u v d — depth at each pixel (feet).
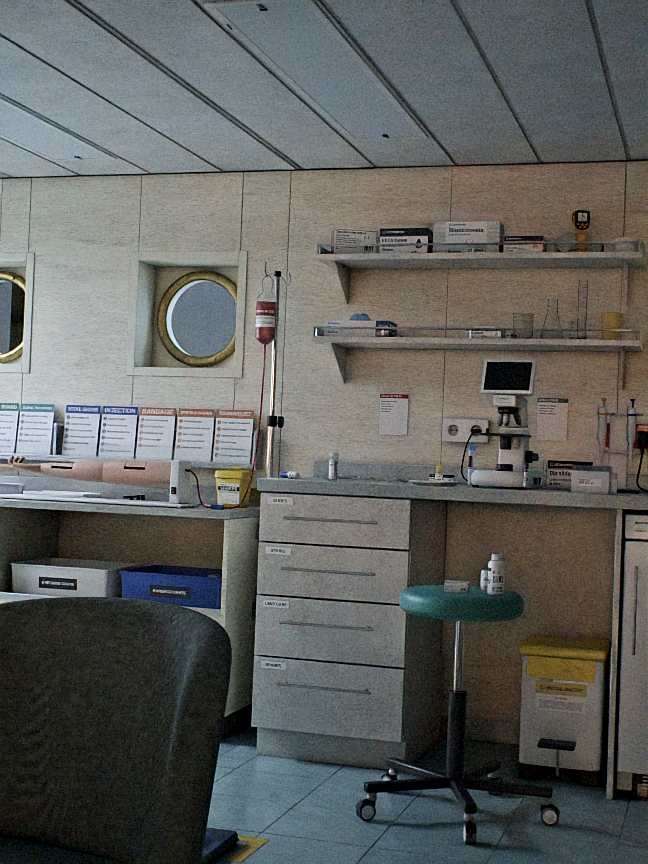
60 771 6.012
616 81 11.430
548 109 12.406
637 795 12.446
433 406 14.924
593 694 12.743
